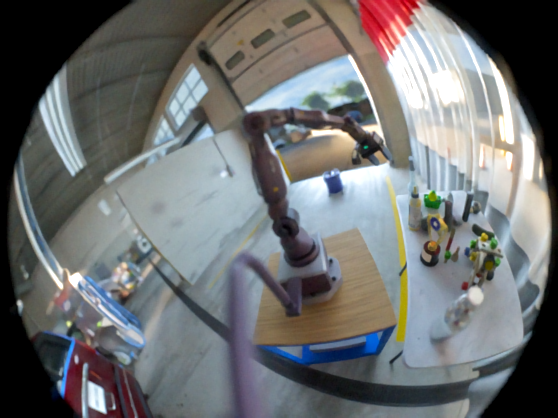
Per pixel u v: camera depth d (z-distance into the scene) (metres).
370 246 1.506
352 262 0.622
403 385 0.426
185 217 2.519
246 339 0.106
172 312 2.091
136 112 3.281
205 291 2.198
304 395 0.682
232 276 0.171
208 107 3.453
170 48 1.504
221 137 3.129
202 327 1.600
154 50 1.184
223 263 2.637
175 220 2.361
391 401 0.403
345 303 0.495
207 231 2.881
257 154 0.363
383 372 0.583
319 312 0.516
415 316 0.318
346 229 1.906
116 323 1.306
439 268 0.367
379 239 1.508
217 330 1.490
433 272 0.375
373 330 0.367
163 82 2.883
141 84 2.131
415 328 0.291
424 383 0.338
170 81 2.943
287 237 0.468
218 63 2.266
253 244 2.687
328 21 0.913
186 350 1.351
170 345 1.479
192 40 1.667
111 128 2.732
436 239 0.451
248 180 3.814
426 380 0.345
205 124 3.939
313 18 0.936
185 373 1.065
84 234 4.348
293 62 1.923
